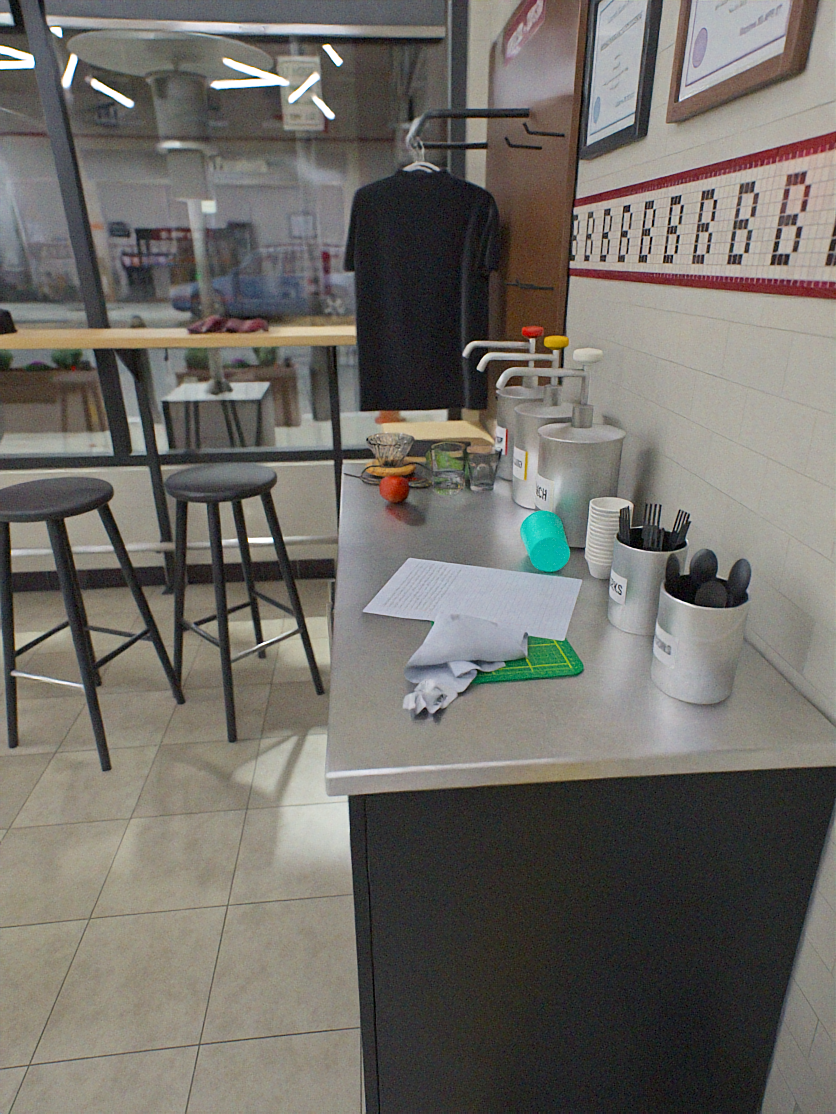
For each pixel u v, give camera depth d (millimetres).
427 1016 880
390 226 2158
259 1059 1341
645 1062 949
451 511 1447
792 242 836
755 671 886
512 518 1404
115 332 2665
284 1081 1306
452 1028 893
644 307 1268
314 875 1720
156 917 1623
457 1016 885
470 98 2592
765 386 904
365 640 966
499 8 2361
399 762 733
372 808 746
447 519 1404
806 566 836
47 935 1590
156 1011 1428
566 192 1620
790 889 844
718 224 1000
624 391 1377
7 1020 1423
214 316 2606
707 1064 961
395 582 1134
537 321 1912
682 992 901
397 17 2513
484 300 2265
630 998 898
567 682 866
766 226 887
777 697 835
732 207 963
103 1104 1282
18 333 2623
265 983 1474
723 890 836
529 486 1434
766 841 811
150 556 3179
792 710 811
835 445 778
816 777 779
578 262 1618
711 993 906
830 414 784
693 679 810
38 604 3080
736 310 966
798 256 826
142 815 1913
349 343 2581
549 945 850
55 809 1942
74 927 1606
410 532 1340
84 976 1500
